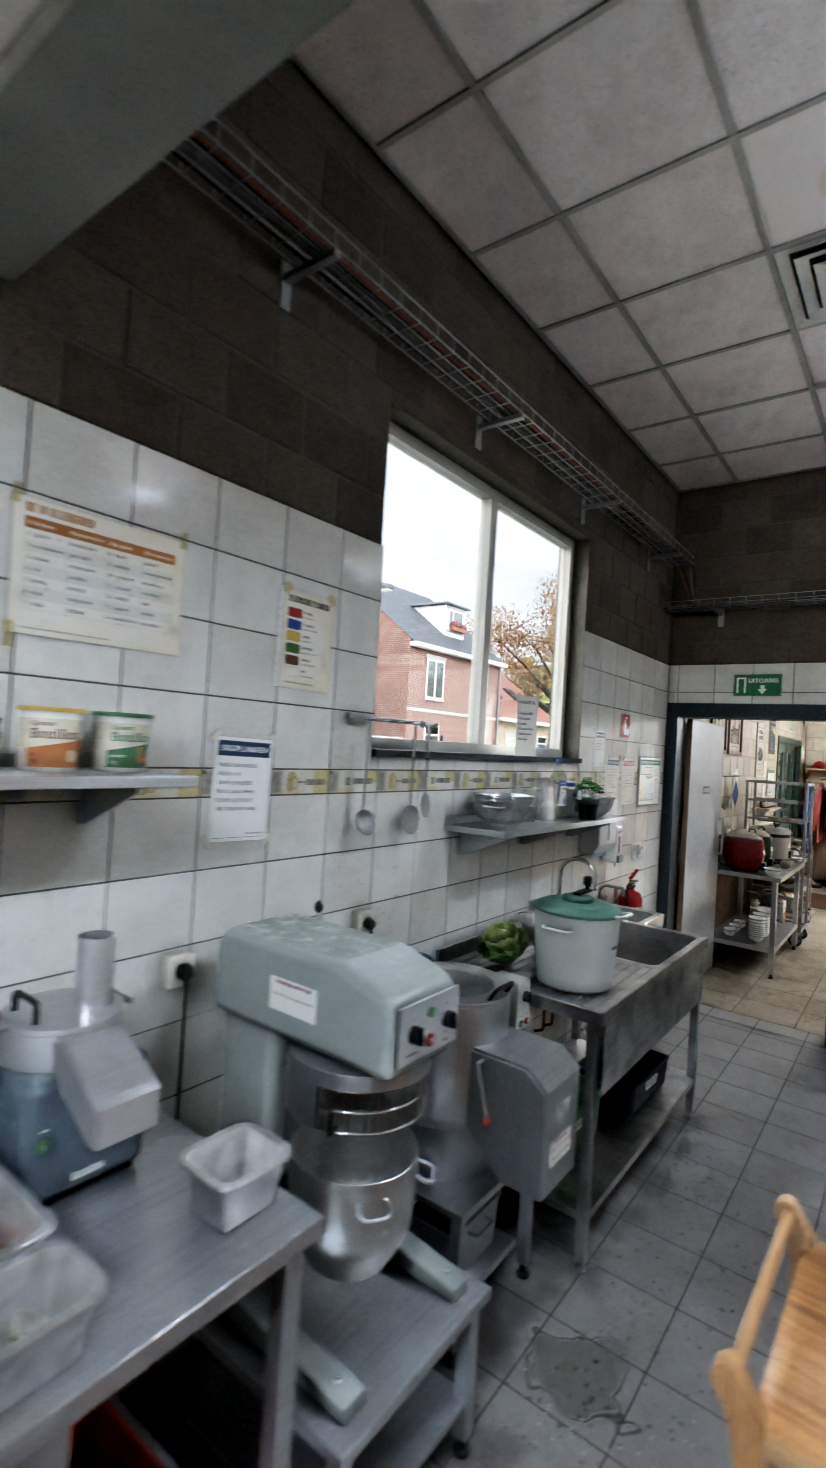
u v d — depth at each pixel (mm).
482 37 1940
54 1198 1273
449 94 2116
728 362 3441
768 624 4732
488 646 3236
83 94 1003
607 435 4041
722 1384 895
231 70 953
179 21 891
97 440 1610
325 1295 1694
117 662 1670
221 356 1885
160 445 1749
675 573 5134
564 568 3928
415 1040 1500
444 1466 1703
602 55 1970
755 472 4718
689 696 5018
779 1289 2342
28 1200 1120
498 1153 2041
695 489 5057
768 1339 2135
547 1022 3674
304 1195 1569
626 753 4465
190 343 1806
